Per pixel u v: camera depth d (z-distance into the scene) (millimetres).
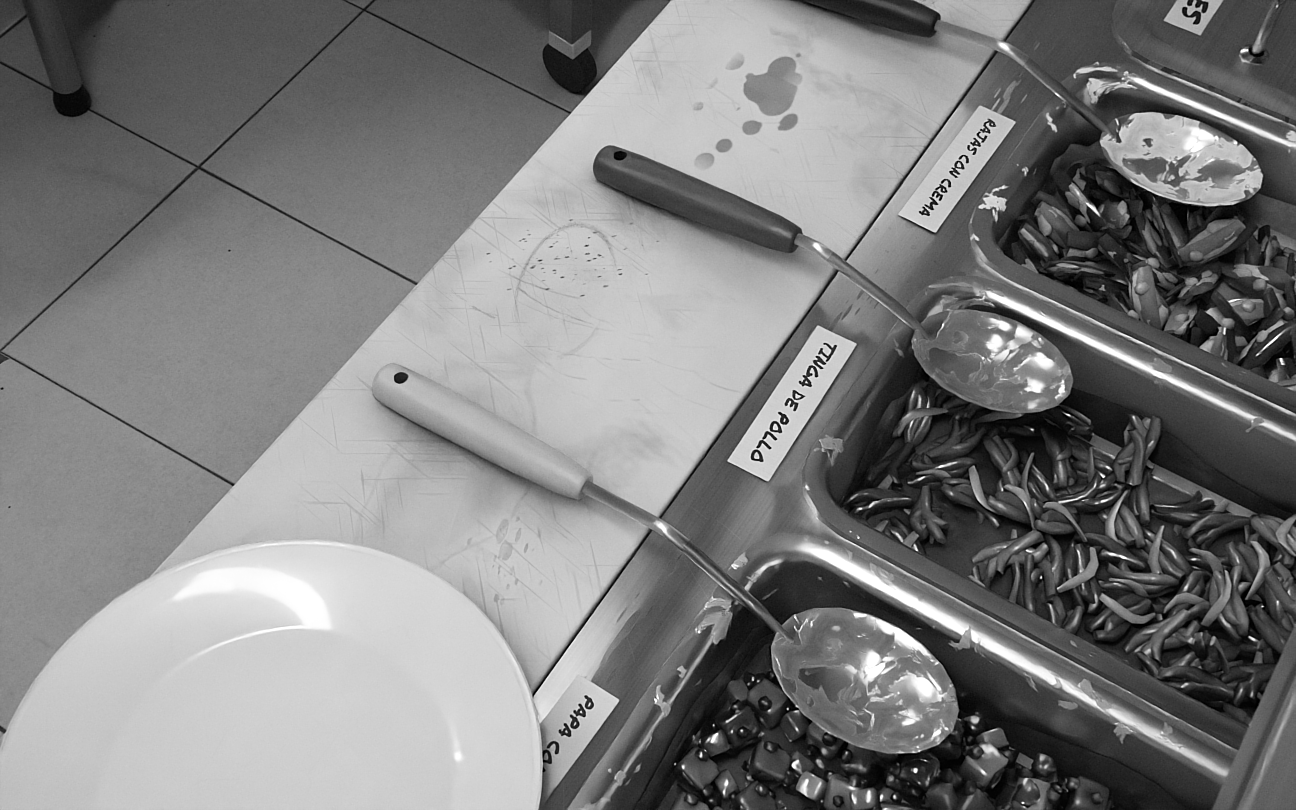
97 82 2207
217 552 777
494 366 867
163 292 2029
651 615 793
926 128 973
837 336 887
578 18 2137
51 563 1826
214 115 2187
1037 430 924
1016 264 917
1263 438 870
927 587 809
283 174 2139
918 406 918
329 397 852
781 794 810
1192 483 911
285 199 2117
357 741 747
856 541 818
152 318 2008
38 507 1863
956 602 805
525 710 742
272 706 754
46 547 1836
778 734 826
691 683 781
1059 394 864
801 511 828
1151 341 893
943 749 794
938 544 889
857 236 927
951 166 956
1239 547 859
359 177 2143
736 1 1022
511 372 866
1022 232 968
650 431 850
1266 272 972
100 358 1973
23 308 2007
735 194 939
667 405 859
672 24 1009
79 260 2049
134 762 737
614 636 787
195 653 765
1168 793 783
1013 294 905
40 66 2217
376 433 842
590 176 941
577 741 756
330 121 2192
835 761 821
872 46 1007
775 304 898
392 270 2067
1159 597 873
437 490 825
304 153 2160
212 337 1997
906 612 802
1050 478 915
